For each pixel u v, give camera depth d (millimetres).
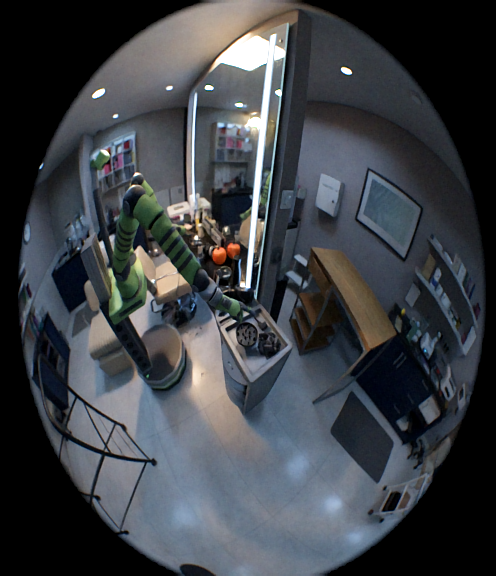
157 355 1294
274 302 1255
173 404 1241
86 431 522
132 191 340
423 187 565
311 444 1114
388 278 1308
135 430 918
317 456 1021
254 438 1162
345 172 1389
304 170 1880
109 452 316
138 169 1876
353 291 1109
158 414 1125
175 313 1936
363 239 1495
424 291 862
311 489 785
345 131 1126
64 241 1088
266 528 520
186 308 2029
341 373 1647
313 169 1754
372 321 906
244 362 792
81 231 1424
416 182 630
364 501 464
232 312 594
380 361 1191
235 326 935
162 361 1269
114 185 1539
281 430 1225
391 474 530
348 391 1479
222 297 598
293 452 1072
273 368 812
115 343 1068
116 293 705
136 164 1785
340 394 1463
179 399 1291
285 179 646
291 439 1162
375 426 1098
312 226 2118
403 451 662
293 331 1985
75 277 1337
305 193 2003
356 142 1084
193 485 759
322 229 1986
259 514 637
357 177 1282
